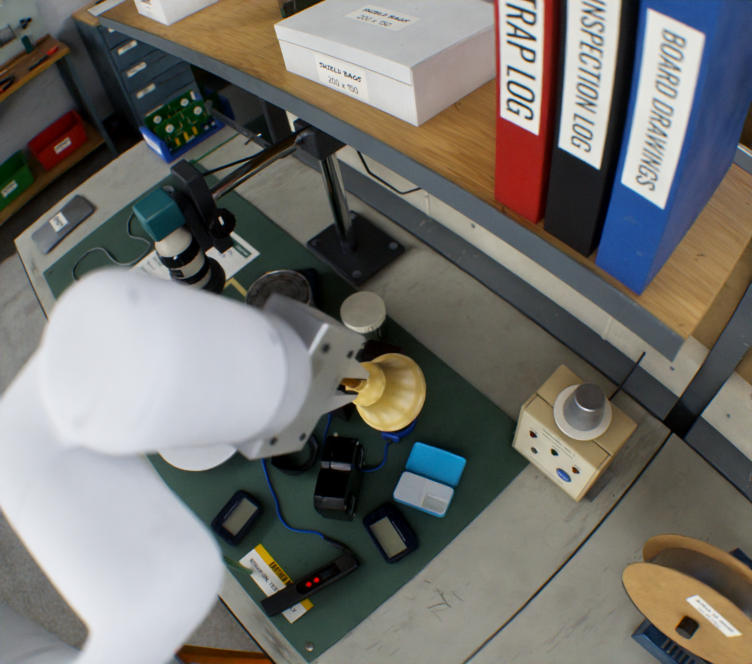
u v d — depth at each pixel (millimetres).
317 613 757
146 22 938
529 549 769
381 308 918
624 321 454
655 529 747
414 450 863
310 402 367
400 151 571
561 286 936
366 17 605
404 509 828
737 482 749
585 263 463
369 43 564
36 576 1706
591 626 687
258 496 868
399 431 897
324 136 834
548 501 803
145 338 188
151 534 198
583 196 417
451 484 834
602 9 275
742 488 741
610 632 676
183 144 1401
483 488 828
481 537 790
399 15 598
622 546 744
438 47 542
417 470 853
